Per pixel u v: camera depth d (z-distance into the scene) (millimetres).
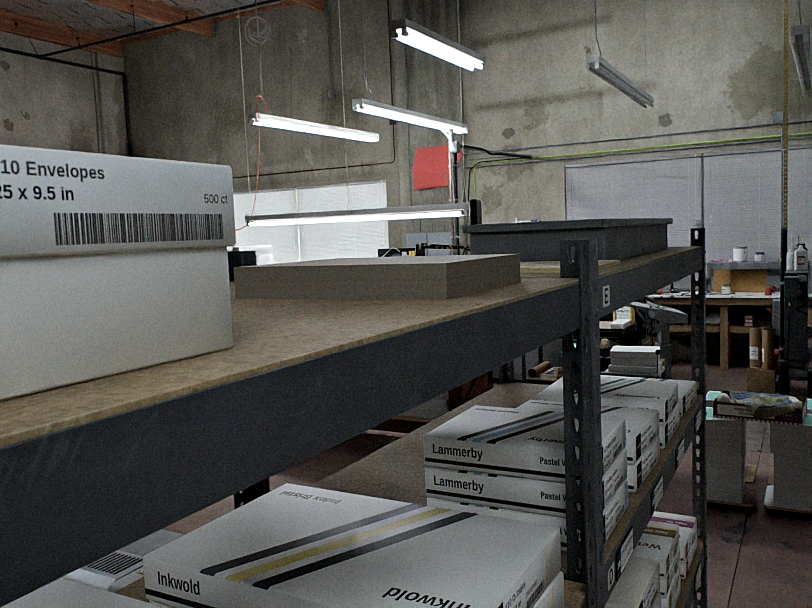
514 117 10684
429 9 11052
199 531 959
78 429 295
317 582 803
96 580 1815
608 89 10010
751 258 9390
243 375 383
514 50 10587
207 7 12525
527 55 10503
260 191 13071
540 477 1116
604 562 1068
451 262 749
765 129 9148
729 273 9450
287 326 567
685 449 1755
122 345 386
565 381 995
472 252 1459
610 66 6373
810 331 7079
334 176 12277
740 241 9432
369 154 11912
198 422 354
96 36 13833
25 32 12583
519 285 882
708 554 4093
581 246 934
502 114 10767
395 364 522
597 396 1014
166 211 408
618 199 10116
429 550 872
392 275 768
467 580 793
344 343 467
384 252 10359
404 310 649
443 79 11054
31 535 278
